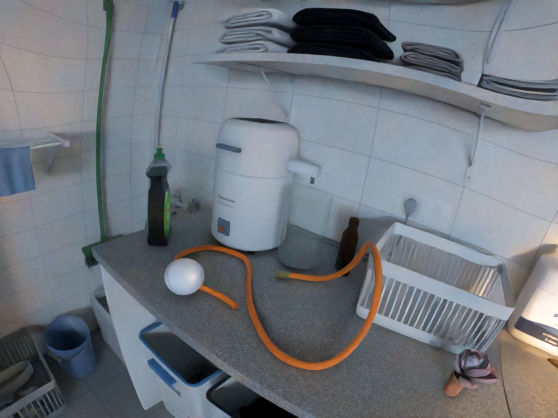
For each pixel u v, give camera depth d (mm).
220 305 652
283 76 974
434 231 827
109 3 941
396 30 710
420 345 585
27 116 899
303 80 938
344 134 915
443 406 417
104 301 1451
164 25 1242
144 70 1303
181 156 1375
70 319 1279
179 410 1034
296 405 433
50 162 1053
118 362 1367
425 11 638
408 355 556
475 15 575
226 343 550
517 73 560
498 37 558
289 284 763
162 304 620
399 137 818
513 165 629
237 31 771
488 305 481
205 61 764
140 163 1518
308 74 881
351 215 974
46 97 933
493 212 700
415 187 830
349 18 573
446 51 496
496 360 519
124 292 904
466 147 706
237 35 765
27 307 1107
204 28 1105
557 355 533
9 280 1011
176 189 1340
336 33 610
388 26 719
